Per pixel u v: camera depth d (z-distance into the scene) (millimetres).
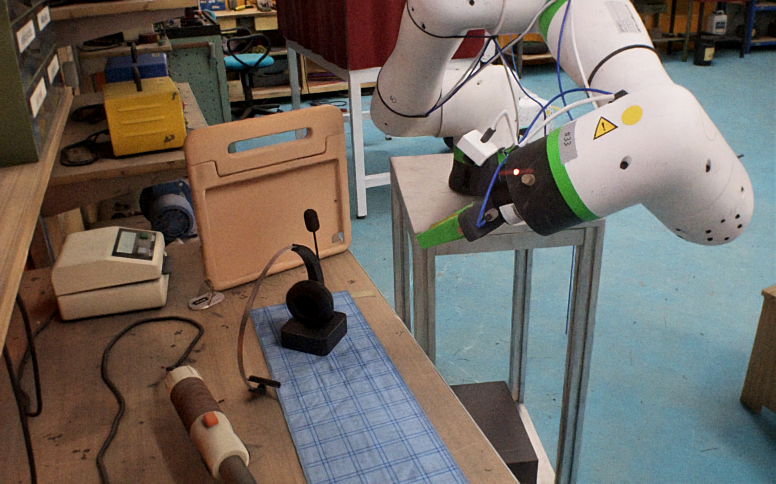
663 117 602
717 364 2354
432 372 908
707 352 2422
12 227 585
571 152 655
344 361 934
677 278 2927
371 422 818
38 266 1375
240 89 5820
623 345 2482
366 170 4349
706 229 704
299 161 1128
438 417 825
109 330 1030
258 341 990
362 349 959
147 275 1050
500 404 1815
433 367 922
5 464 765
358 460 761
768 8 7596
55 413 852
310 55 3923
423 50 1042
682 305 2723
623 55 830
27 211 618
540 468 1736
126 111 1376
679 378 2293
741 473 1876
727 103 5647
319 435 801
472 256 3179
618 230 3394
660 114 604
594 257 1324
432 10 942
